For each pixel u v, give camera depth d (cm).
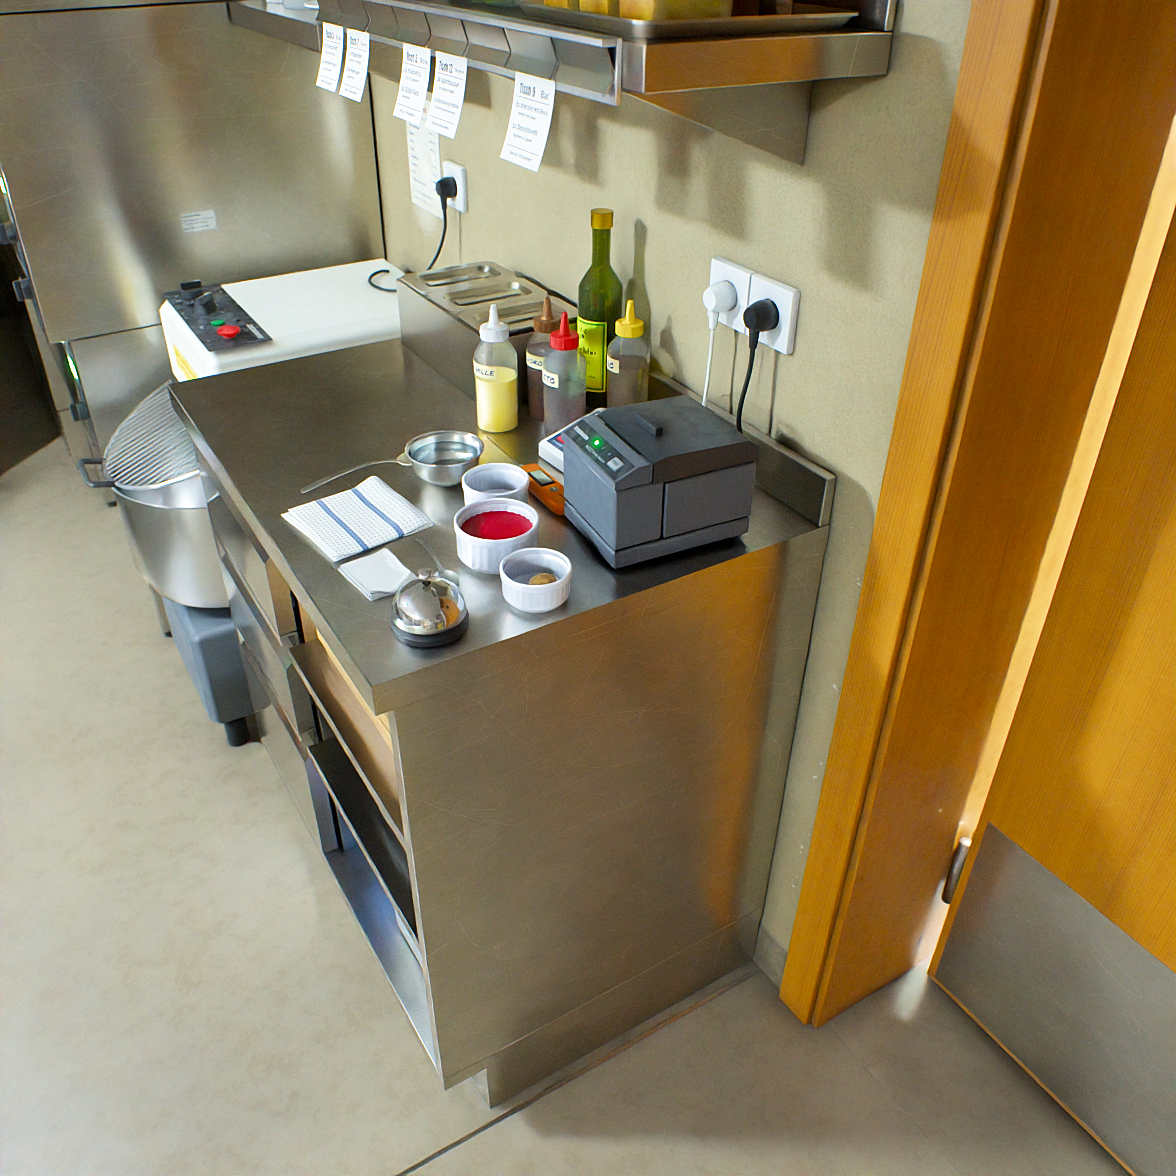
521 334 152.1
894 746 133.7
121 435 221.1
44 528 298.0
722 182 128.2
